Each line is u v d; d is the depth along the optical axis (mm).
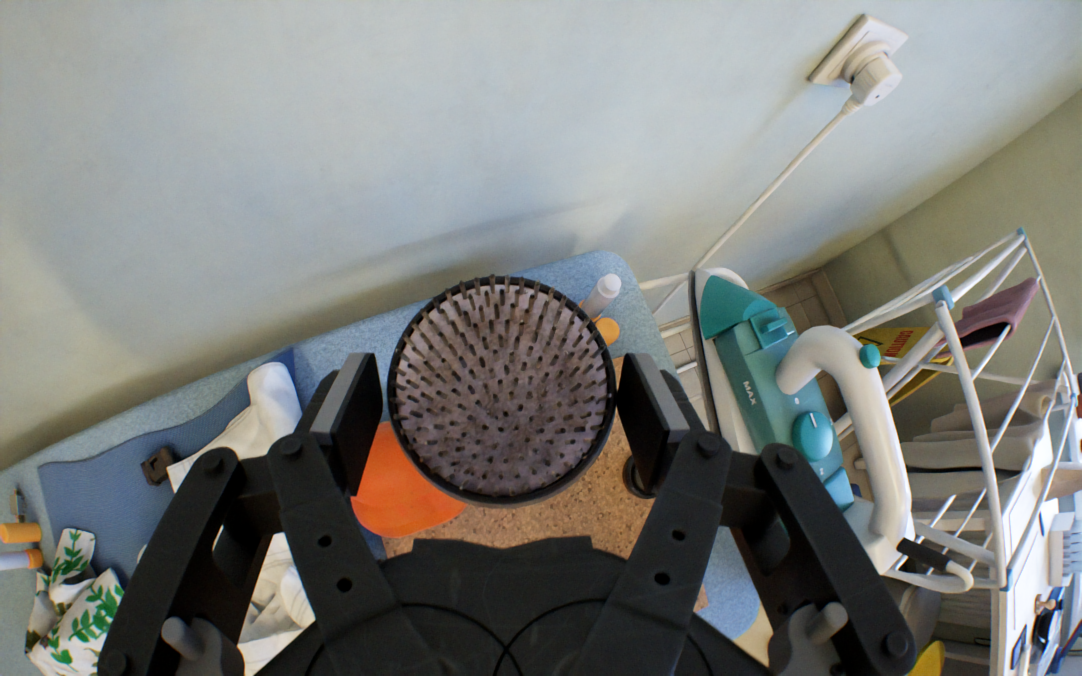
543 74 203
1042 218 605
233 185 180
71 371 221
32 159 81
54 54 57
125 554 219
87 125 94
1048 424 695
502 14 156
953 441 467
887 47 212
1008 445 359
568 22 172
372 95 173
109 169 120
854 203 707
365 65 155
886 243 1174
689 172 376
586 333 133
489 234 359
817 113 326
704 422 1302
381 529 221
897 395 1034
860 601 55
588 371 124
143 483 240
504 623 56
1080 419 610
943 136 471
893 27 201
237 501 73
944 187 885
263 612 221
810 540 67
